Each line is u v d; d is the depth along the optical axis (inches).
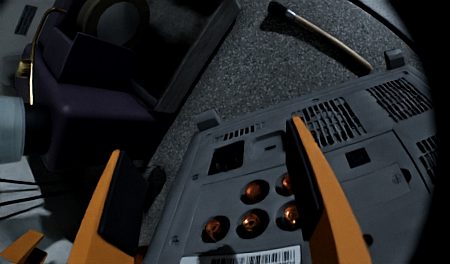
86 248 2.00
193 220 6.00
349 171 4.36
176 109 13.53
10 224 11.77
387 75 5.74
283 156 6.06
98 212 2.34
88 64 9.51
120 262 2.47
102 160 11.15
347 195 3.95
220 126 9.50
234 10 10.73
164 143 14.75
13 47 12.53
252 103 11.81
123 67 11.43
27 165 17.64
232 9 10.55
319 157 2.01
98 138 9.89
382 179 3.57
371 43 8.00
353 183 4.05
